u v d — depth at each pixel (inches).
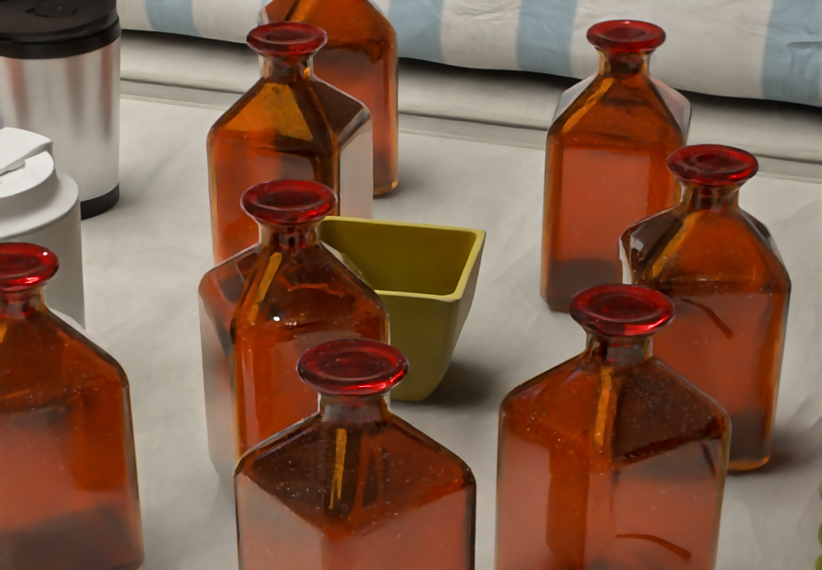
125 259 50.99
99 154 52.09
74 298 43.28
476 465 42.88
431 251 45.71
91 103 51.04
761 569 39.71
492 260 51.01
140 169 55.62
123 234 52.19
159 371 46.21
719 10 57.42
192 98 62.13
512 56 59.36
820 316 48.56
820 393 45.48
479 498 41.81
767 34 57.07
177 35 64.32
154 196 54.15
